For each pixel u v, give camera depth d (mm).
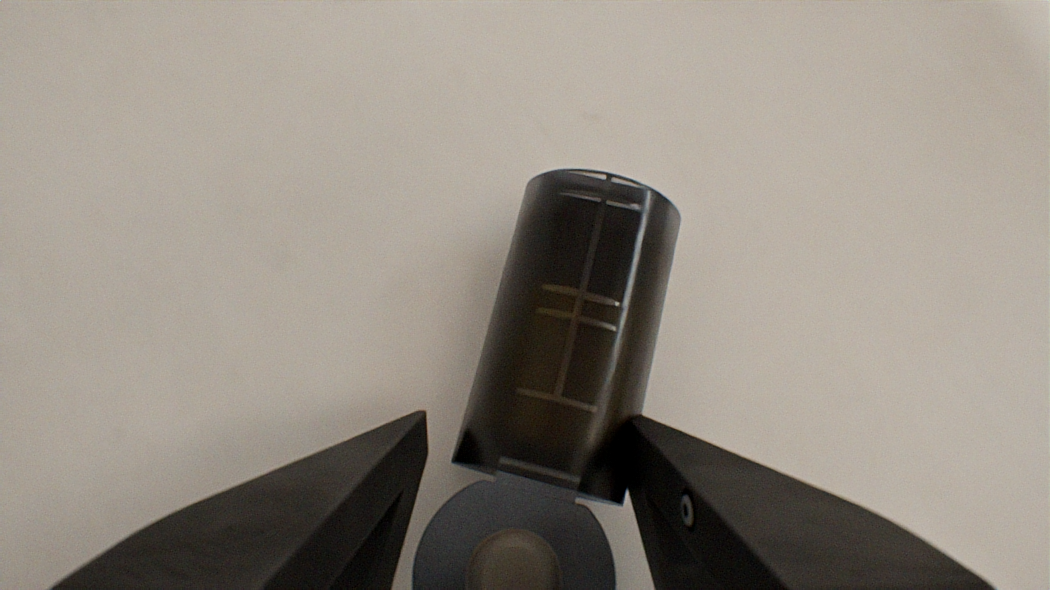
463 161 181
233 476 154
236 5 198
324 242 173
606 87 189
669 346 164
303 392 160
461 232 174
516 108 187
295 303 168
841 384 162
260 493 95
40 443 156
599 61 192
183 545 79
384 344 164
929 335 166
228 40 194
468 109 187
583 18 197
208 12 197
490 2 199
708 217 176
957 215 177
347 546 97
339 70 191
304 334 165
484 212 176
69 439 156
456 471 154
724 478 102
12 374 162
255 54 193
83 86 189
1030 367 163
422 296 168
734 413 159
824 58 193
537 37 195
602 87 189
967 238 174
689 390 161
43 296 168
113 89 188
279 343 164
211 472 154
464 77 190
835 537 82
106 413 159
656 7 199
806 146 183
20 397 160
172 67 191
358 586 111
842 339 165
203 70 191
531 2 199
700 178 180
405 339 165
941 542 150
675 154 182
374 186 179
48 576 147
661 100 188
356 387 161
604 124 185
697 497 97
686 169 181
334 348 164
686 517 100
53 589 69
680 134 184
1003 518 152
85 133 184
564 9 198
